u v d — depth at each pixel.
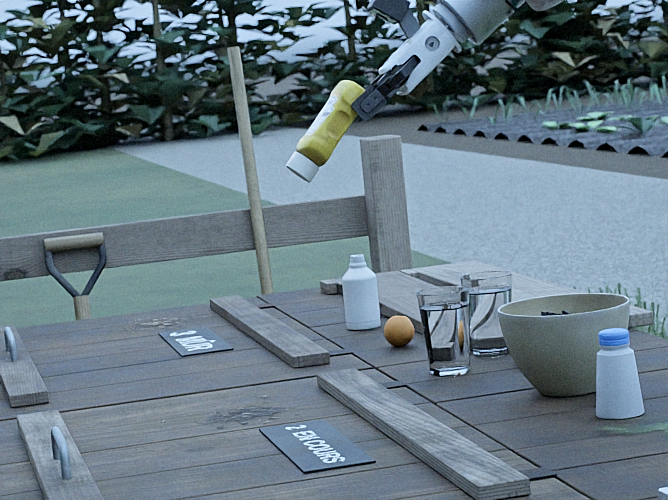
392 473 2.212
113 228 4.214
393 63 2.553
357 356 3.021
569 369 2.507
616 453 2.202
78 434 2.613
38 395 2.867
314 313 3.512
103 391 2.923
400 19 2.566
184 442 2.494
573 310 2.653
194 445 2.470
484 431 2.388
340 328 3.313
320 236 4.327
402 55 2.552
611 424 2.357
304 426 2.502
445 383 2.719
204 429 2.563
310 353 2.969
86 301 4.158
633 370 2.385
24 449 2.548
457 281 3.588
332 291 3.740
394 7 2.564
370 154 4.254
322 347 3.130
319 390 2.764
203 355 3.169
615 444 2.247
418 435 2.309
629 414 2.379
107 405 2.815
